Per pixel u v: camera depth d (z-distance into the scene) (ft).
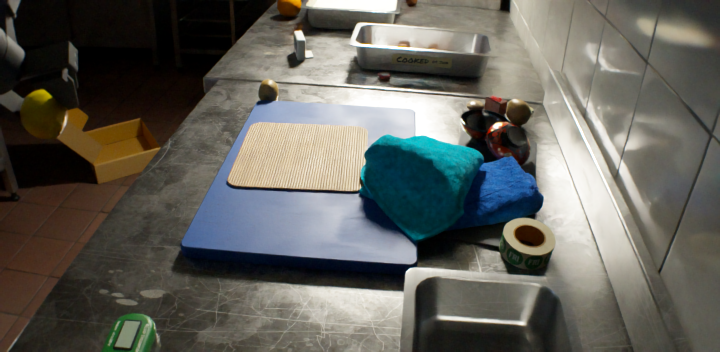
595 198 2.594
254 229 2.412
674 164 1.947
